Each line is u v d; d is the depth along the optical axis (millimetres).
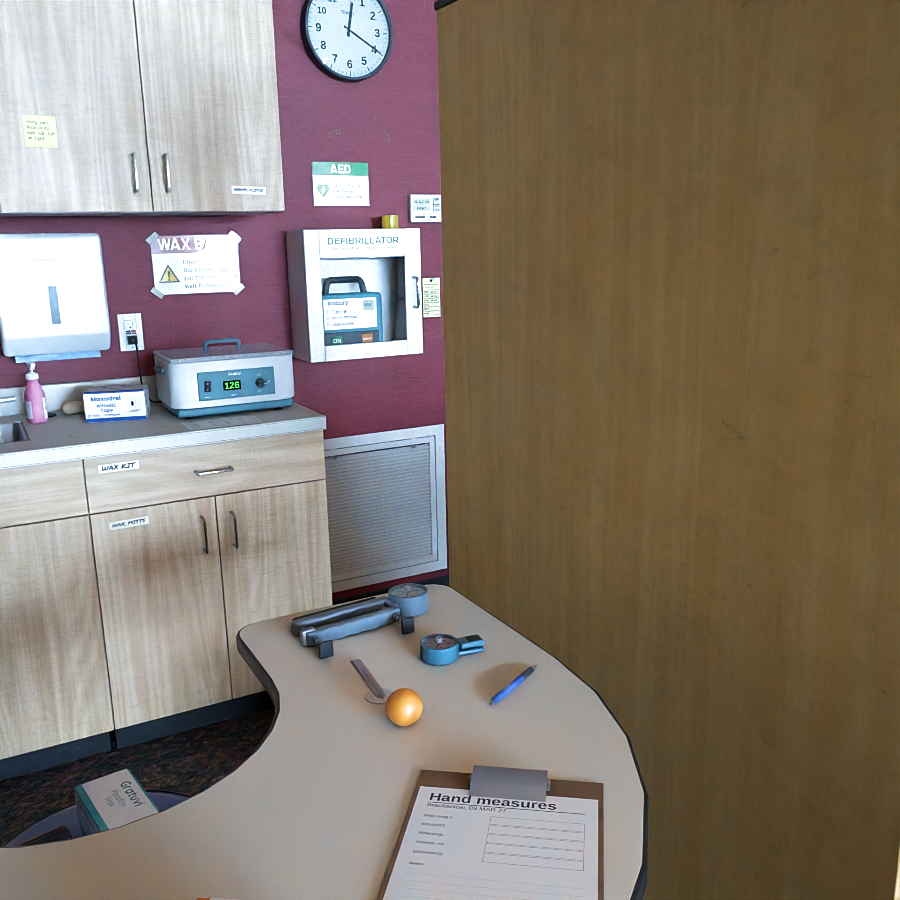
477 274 1865
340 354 2958
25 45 2231
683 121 1301
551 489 1727
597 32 1440
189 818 1052
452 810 1053
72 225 2653
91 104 2327
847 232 1088
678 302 1358
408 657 1446
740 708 1355
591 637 1674
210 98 2466
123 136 2379
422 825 1027
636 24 1360
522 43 1621
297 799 1084
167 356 2522
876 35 1023
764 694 1308
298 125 2919
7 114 2241
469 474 2008
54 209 2333
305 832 1024
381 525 3367
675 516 1426
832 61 1076
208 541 2482
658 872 1587
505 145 1712
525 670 1377
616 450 1536
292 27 2849
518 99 1655
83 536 2317
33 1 2221
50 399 2695
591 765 1142
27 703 2330
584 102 1491
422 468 3399
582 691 1328
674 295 1364
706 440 1344
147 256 2772
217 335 2924
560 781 1105
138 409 2539
